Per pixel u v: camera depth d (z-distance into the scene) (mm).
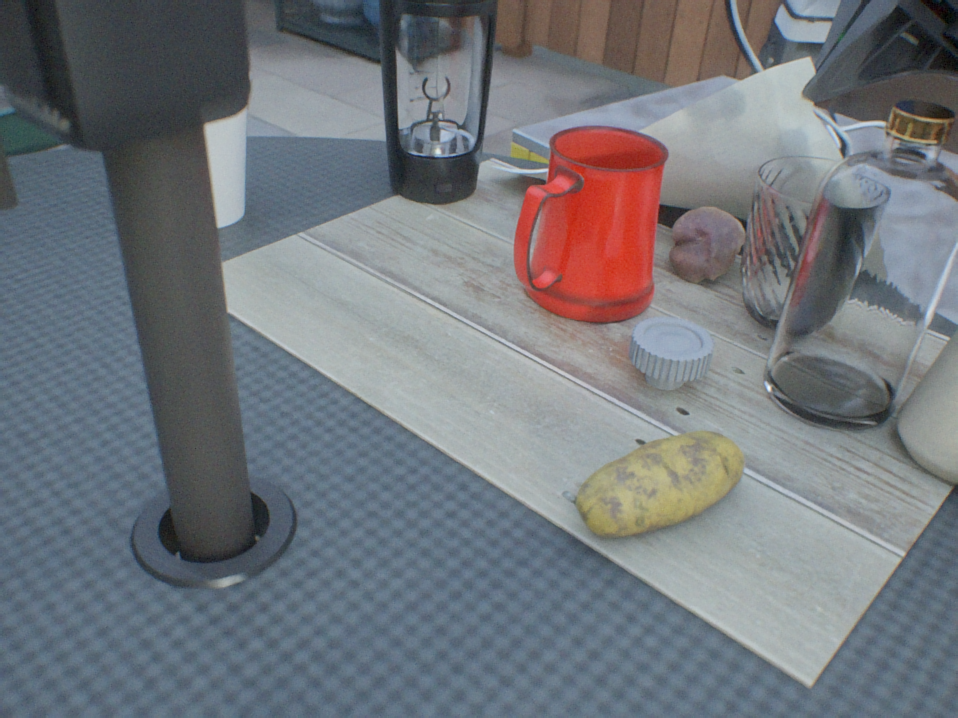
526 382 562
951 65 650
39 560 428
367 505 470
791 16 923
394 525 459
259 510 474
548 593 428
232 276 649
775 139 647
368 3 3275
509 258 693
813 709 384
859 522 475
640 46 3182
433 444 510
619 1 3167
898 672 401
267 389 547
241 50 315
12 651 386
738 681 393
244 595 418
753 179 671
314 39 3629
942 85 1900
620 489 441
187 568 425
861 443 529
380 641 401
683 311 642
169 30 290
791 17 924
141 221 335
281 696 376
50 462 484
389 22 686
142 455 492
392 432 520
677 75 3132
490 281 662
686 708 381
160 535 450
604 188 573
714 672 397
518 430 523
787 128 642
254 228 717
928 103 472
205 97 310
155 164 323
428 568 437
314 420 525
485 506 474
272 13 3913
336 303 626
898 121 461
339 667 389
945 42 619
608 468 453
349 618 410
